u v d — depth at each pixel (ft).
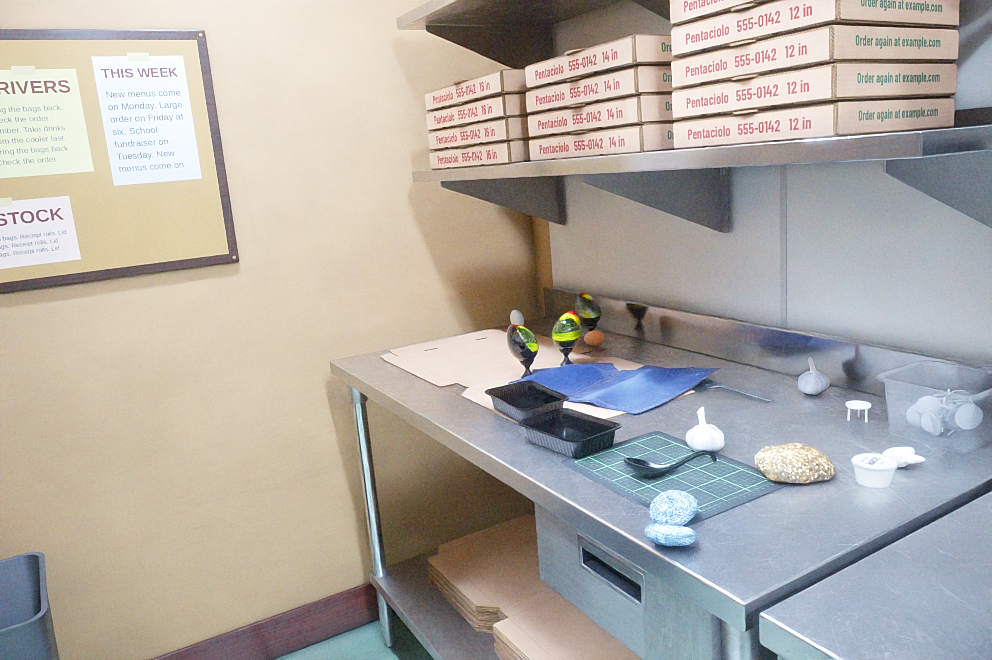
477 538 7.348
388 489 7.802
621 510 3.551
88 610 6.495
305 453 7.296
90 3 5.887
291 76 6.741
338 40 6.907
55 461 6.210
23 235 5.841
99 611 6.542
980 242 4.215
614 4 6.486
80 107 5.916
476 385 5.736
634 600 3.453
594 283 7.441
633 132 4.447
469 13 6.369
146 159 6.205
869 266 4.838
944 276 4.426
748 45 3.740
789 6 3.510
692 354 6.133
